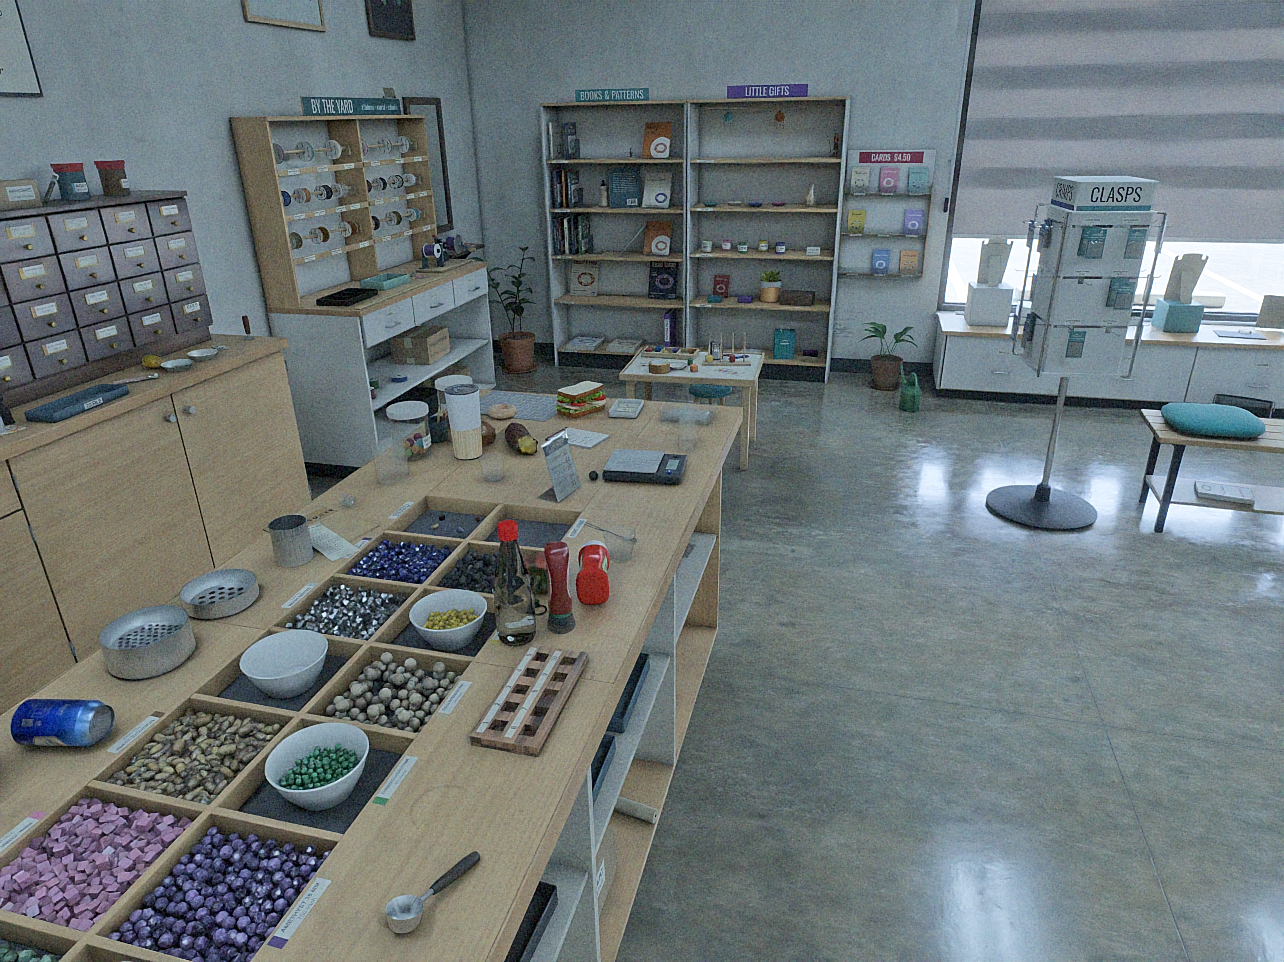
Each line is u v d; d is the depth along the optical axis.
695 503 1.947
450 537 1.813
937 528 3.749
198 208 3.620
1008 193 5.337
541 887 1.445
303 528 1.693
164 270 3.199
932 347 5.789
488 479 2.096
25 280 2.664
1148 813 2.221
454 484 2.071
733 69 5.428
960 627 3.032
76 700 1.219
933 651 2.900
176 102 3.458
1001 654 2.878
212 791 1.159
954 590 3.265
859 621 3.078
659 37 5.467
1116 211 3.237
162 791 1.164
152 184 3.378
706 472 2.113
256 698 1.376
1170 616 3.074
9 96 2.793
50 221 2.728
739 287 5.960
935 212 5.451
